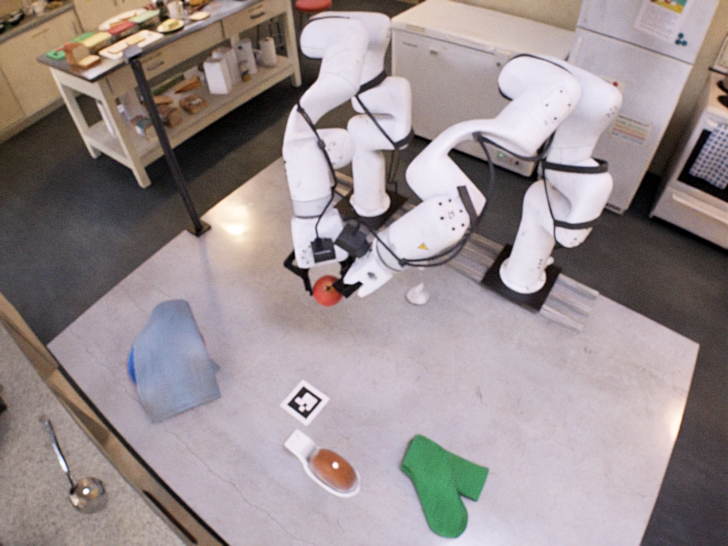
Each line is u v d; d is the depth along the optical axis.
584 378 1.038
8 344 1.130
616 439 0.934
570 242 0.952
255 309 1.211
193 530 1.502
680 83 1.906
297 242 0.844
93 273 2.495
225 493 0.899
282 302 1.223
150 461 0.942
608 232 2.560
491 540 0.820
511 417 0.988
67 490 0.875
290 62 3.628
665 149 2.764
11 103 3.501
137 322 1.193
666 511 1.547
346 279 0.778
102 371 1.094
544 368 1.063
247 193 1.528
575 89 0.669
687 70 1.846
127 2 3.926
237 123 3.467
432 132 3.078
